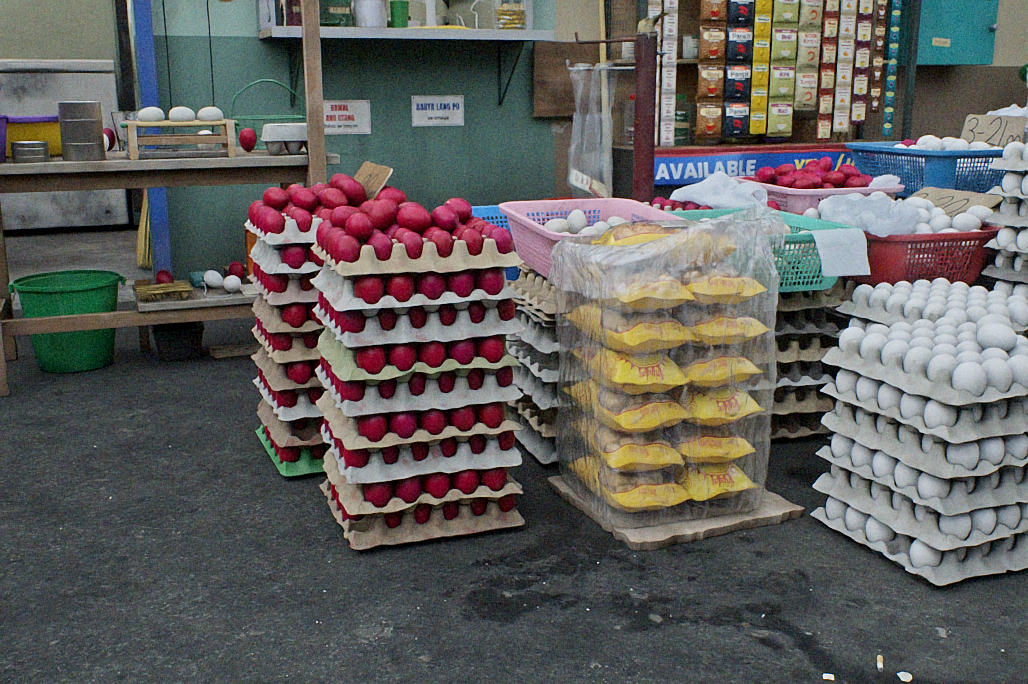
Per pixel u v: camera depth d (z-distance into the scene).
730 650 1.377
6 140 2.559
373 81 4.133
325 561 1.641
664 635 1.416
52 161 2.472
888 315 1.973
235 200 4.037
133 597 1.528
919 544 1.554
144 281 2.810
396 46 4.136
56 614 1.480
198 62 3.883
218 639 1.411
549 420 2.073
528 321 2.138
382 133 4.190
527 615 1.471
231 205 4.036
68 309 2.668
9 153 2.575
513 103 4.363
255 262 2.095
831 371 2.395
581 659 1.357
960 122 5.239
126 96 5.244
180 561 1.643
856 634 1.416
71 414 2.384
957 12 4.809
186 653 1.376
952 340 1.637
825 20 4.472
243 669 1.338
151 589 1.552
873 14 4.916
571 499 1.850
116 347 2.995
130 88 5.243
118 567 1.624
